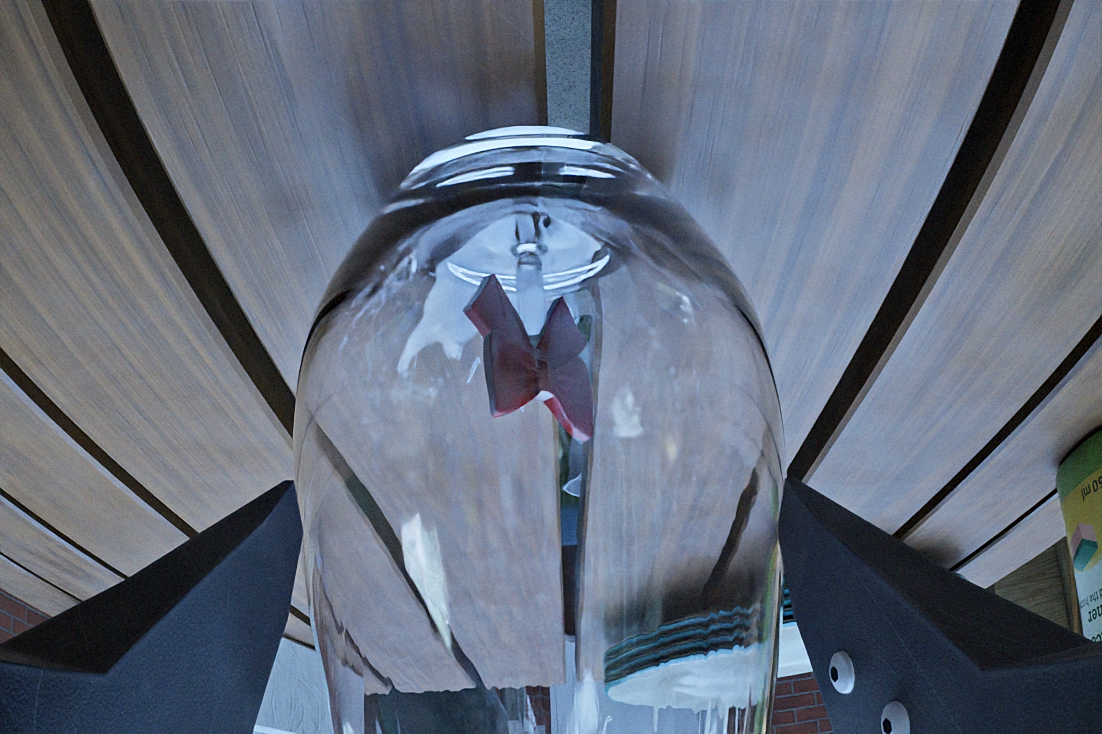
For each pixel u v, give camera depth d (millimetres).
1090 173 175
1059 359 265
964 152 189
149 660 77
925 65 148
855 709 96
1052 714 57
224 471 307
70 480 315
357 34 138
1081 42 137
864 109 159
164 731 78
